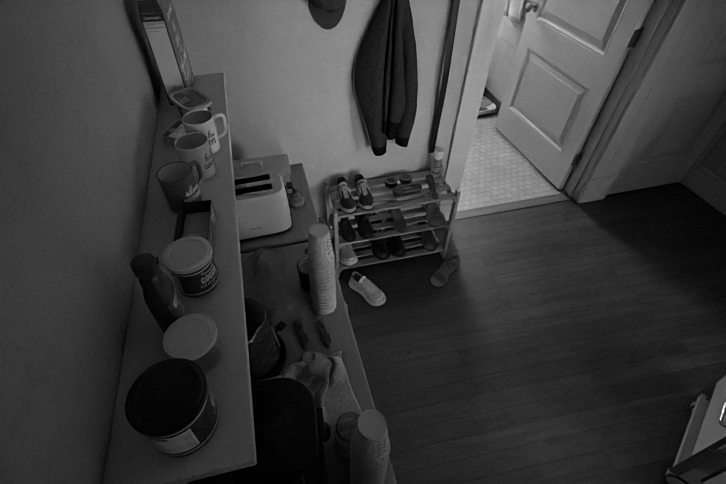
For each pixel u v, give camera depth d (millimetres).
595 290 2452
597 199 2974
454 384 2087
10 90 561
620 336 2245
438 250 2596
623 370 2117
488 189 3106
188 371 612
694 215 2844
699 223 2792
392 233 2413
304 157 2254
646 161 2845
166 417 568
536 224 2837
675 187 3043
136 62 1207
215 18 1710
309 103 2044
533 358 2171
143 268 651
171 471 616
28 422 479
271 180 1508
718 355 2161
